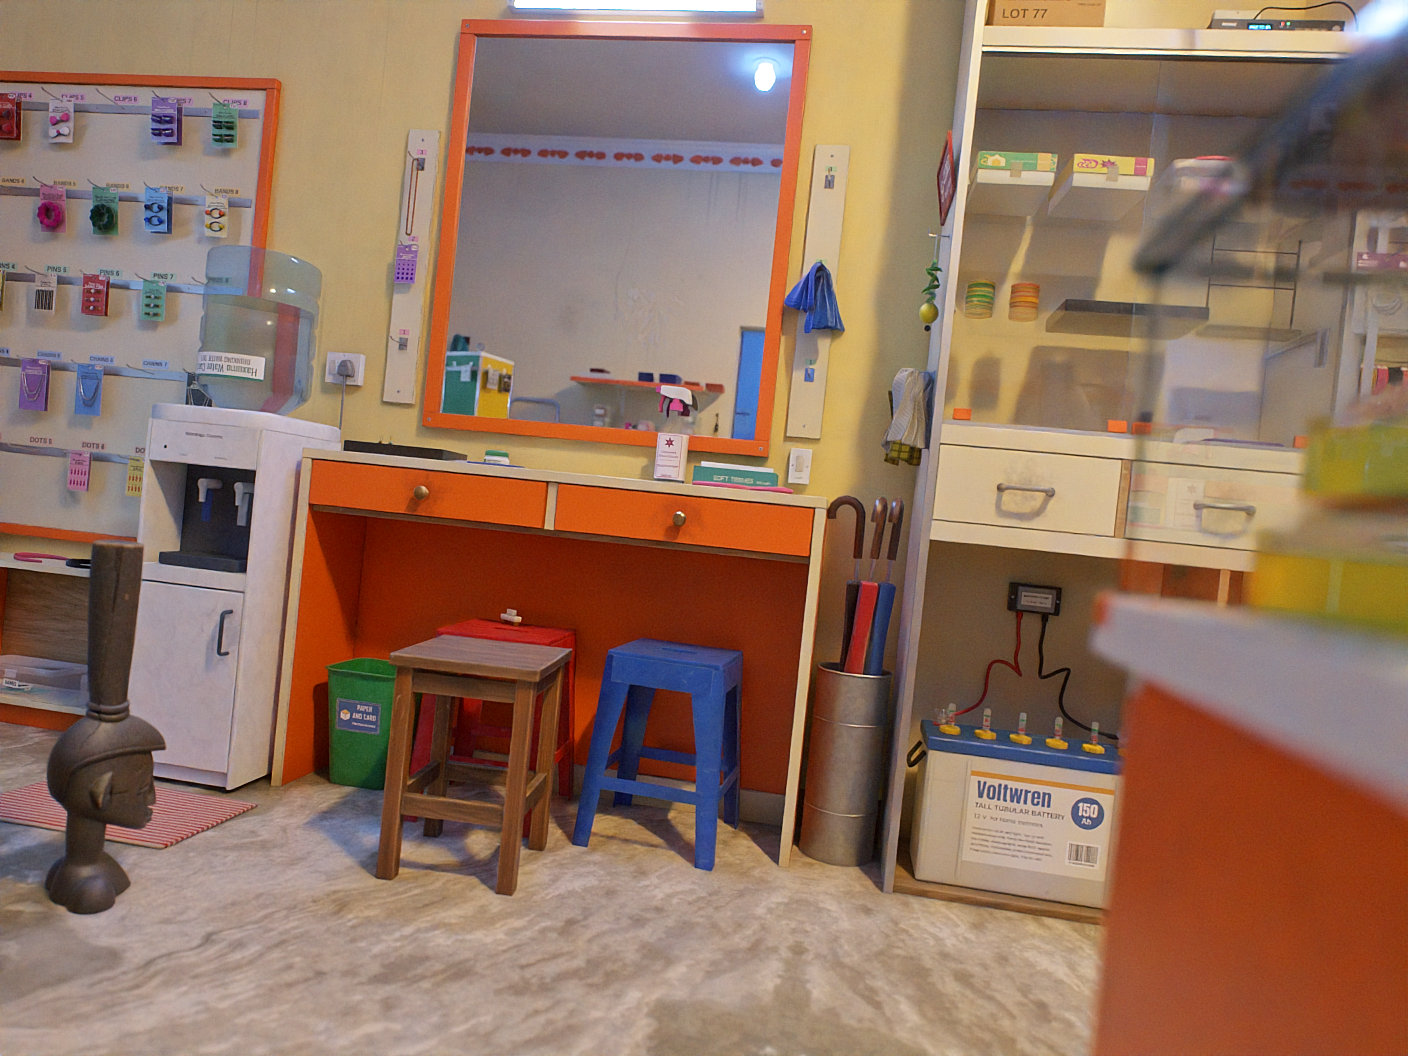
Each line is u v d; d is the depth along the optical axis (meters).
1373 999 0.261
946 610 2.253
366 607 2.495
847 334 2.309
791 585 2.317
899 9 2.291
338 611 2.404
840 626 2.311
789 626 2.317
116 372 2.610
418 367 2.487
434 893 1.721
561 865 1.917
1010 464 1.908
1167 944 0.412
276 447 2.160
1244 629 0.347
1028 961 1.691
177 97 2.584
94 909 1.511
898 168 2.291
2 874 1.620
